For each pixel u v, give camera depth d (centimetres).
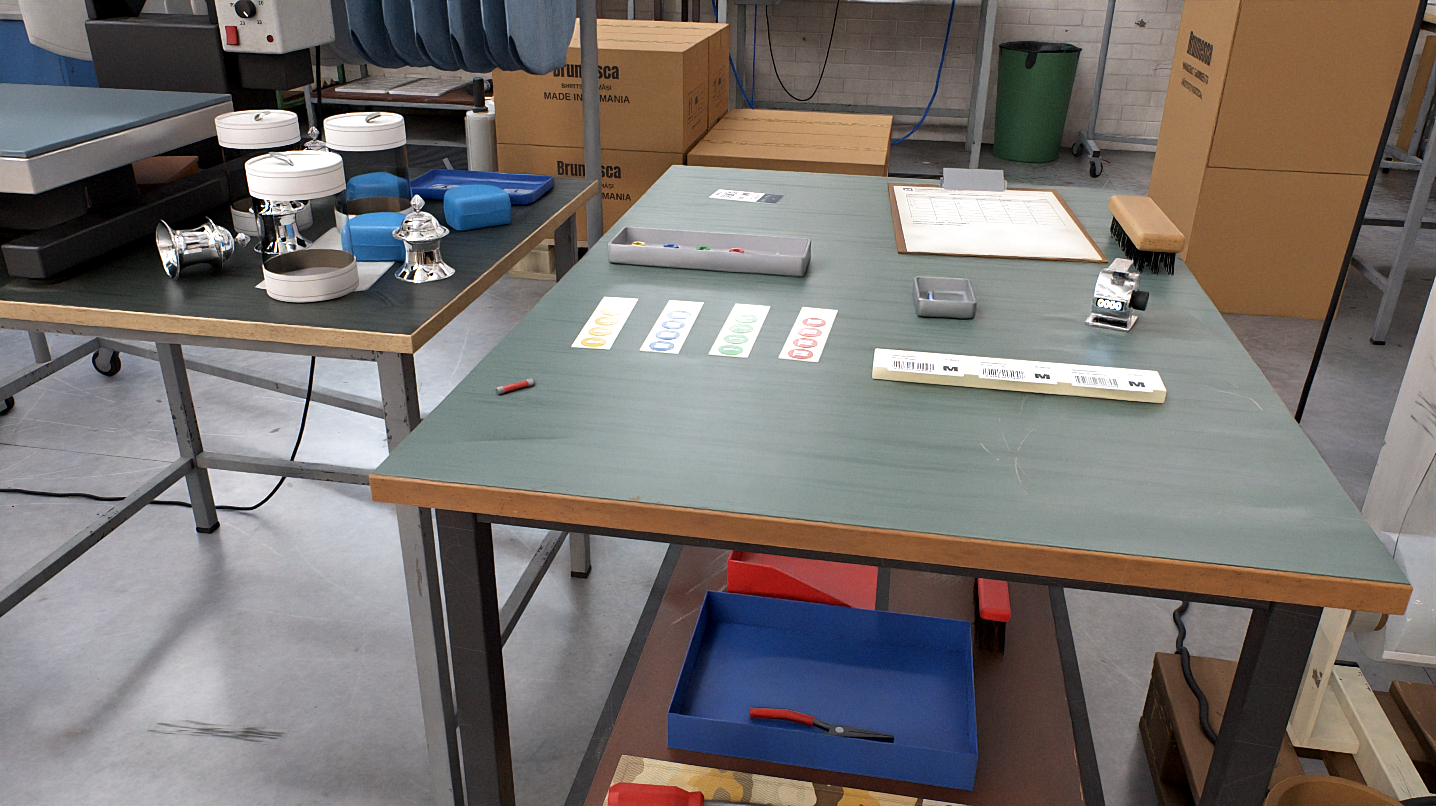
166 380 197.8
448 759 139.7
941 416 81.3
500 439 76.7
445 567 77.8
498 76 327.6
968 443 77.3
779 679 132.0
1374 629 134.5
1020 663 135.8
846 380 87.1
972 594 149.2
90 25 159.5
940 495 70.4
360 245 130.9
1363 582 62.4
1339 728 141.2
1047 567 65.6
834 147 338.8
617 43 329.3
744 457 74.8
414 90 550.0
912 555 67.0
